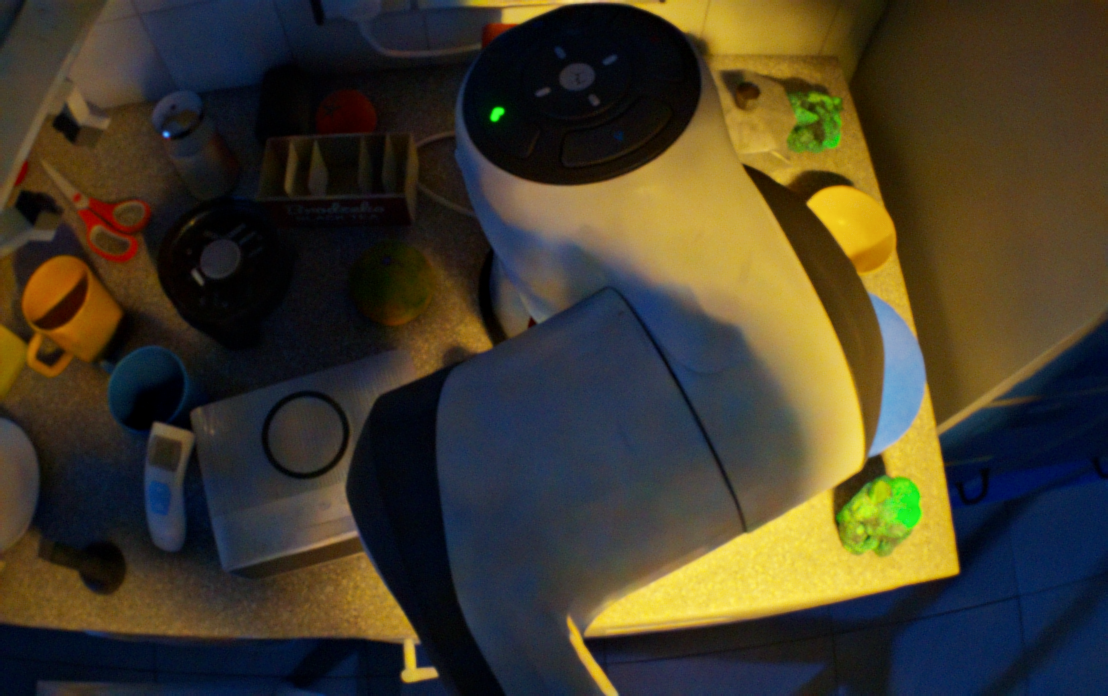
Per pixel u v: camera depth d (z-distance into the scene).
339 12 0.761
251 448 0.674
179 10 0.782
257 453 0.673
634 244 0.234
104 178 0.873
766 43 0.926
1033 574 1.610
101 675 1.499
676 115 0.227
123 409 0.711
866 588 0.730
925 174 0.835
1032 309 0.652
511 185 0.234
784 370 0.242
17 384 0.783
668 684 1.539
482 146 0.237
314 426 0.682
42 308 0.747
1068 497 1.672
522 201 0.238
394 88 0.916
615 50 0.236
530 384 0.255
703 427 0.243
